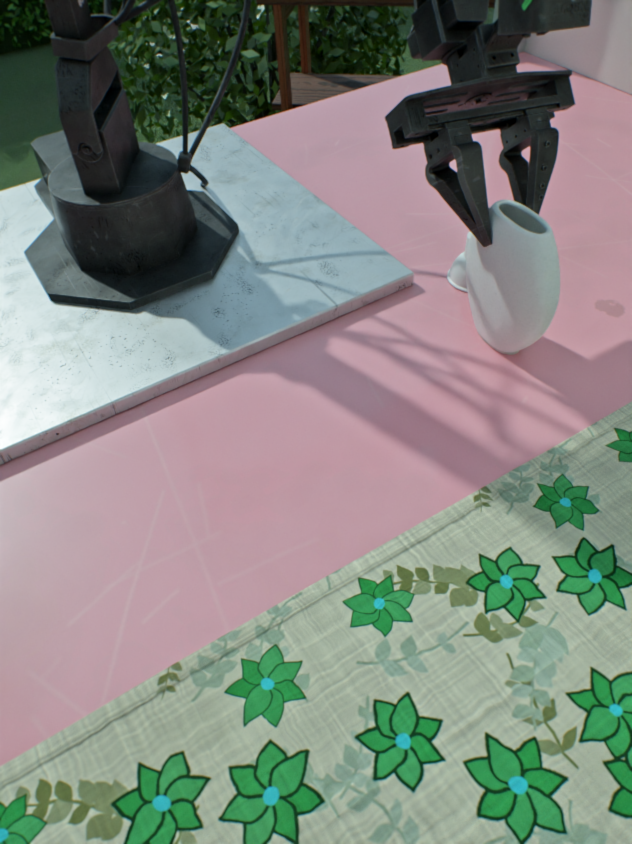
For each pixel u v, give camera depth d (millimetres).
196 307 616
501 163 549
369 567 442
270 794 353
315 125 897
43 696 395
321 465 504
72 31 522
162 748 371
